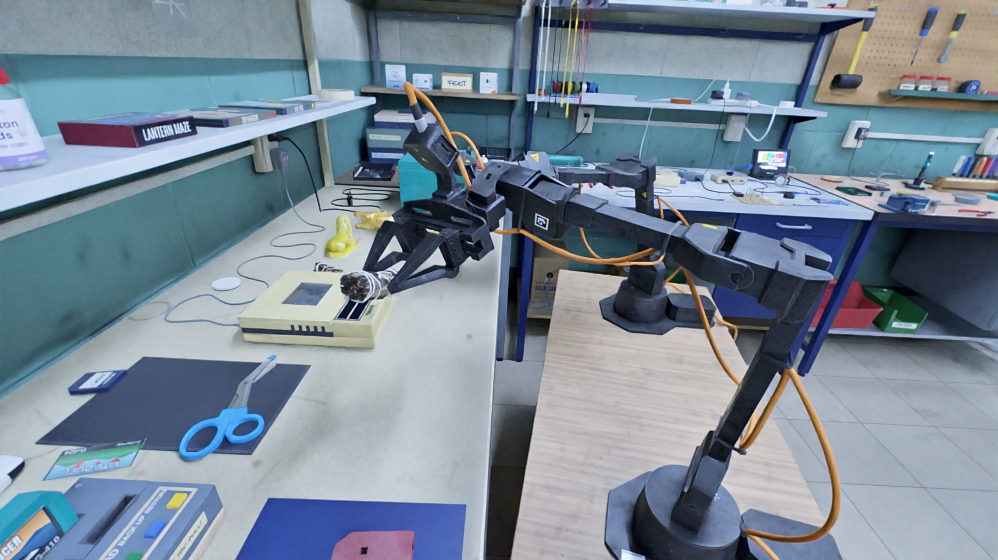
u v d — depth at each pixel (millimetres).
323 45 1477
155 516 378
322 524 431
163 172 798
